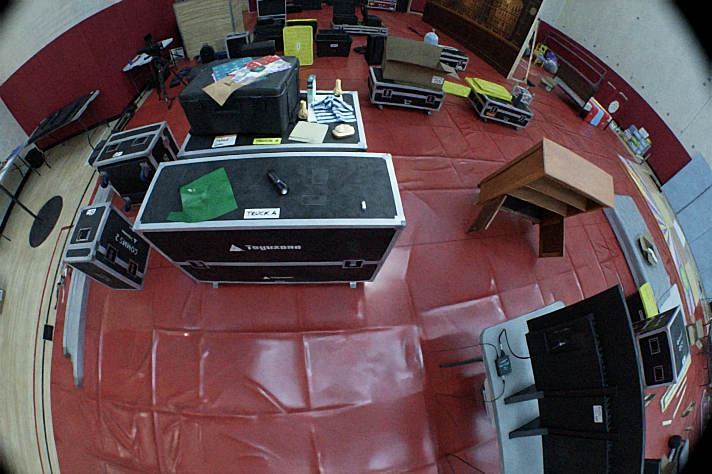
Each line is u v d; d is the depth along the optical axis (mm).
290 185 1139
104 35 1856
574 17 5553
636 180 3508
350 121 1424
